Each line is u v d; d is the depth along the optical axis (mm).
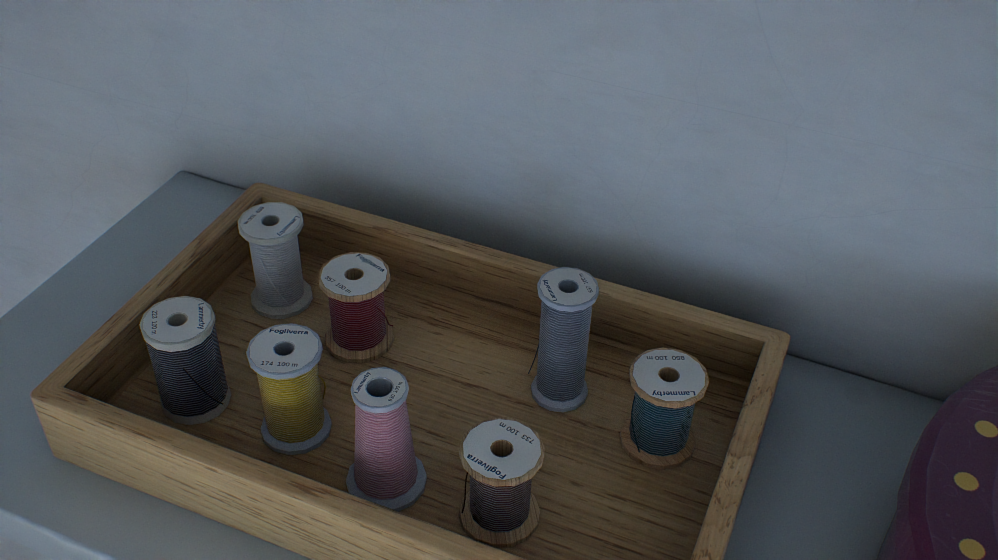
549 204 466
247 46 484
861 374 451
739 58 387
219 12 479
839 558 378
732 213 429
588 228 465
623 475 393
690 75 400
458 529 372
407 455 371
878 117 379
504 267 446
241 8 472
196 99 519
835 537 385
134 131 553
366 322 426
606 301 434
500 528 366
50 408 381
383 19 444
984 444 333
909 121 375
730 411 419
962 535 306
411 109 466
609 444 404
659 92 410
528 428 361
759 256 436
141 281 484
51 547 384
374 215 469
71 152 586
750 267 441
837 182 401
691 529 375
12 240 665
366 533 346
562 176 454
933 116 370
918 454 332
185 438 368
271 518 365
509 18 418
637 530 374
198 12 484
